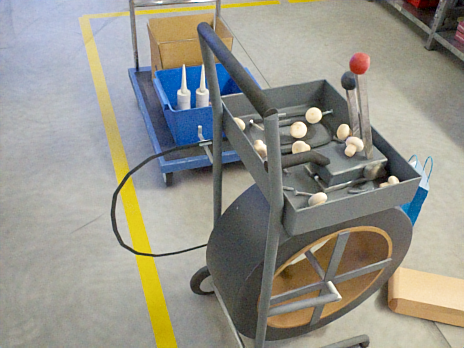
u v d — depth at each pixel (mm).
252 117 1170
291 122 1155
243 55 2863
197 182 2049
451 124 2491
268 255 981
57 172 2035
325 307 1438
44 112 2330
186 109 1790
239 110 1154
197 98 1853
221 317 1592
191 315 1589
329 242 1534
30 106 2357
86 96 2450
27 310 1562
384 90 2687
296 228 895
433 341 1581
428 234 1923
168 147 1938
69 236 1793
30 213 1861
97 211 1892
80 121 2298
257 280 1150
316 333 1573
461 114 2564
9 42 2788
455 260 1835
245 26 3141
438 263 1819
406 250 1358
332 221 927
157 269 1713
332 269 1235
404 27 3293
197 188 2023
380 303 1673
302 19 3275
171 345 1508
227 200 1984
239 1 3418
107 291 1634
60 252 1737
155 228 1849
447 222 1978
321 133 1142
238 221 1188
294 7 3408
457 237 1922
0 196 1914
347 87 891
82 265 1703
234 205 1214
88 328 1531
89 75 2593
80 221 1849
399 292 1609
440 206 2044
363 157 1007
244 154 1030
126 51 2804
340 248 1180
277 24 3194
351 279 1446
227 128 1093
